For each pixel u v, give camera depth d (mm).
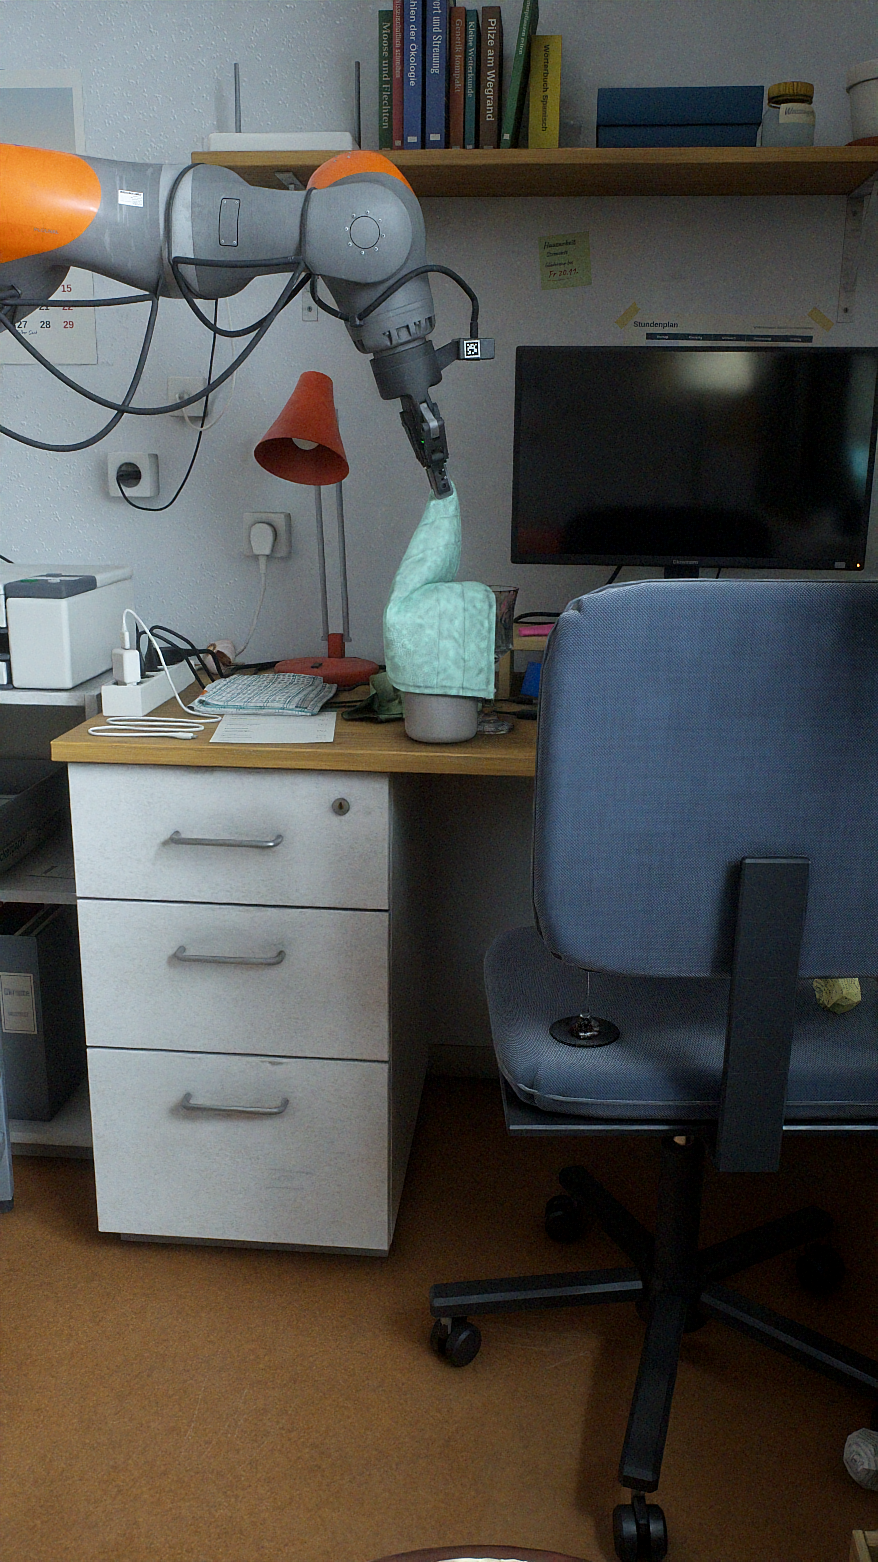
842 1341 1597
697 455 1764
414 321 1396
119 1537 1298
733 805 1107
